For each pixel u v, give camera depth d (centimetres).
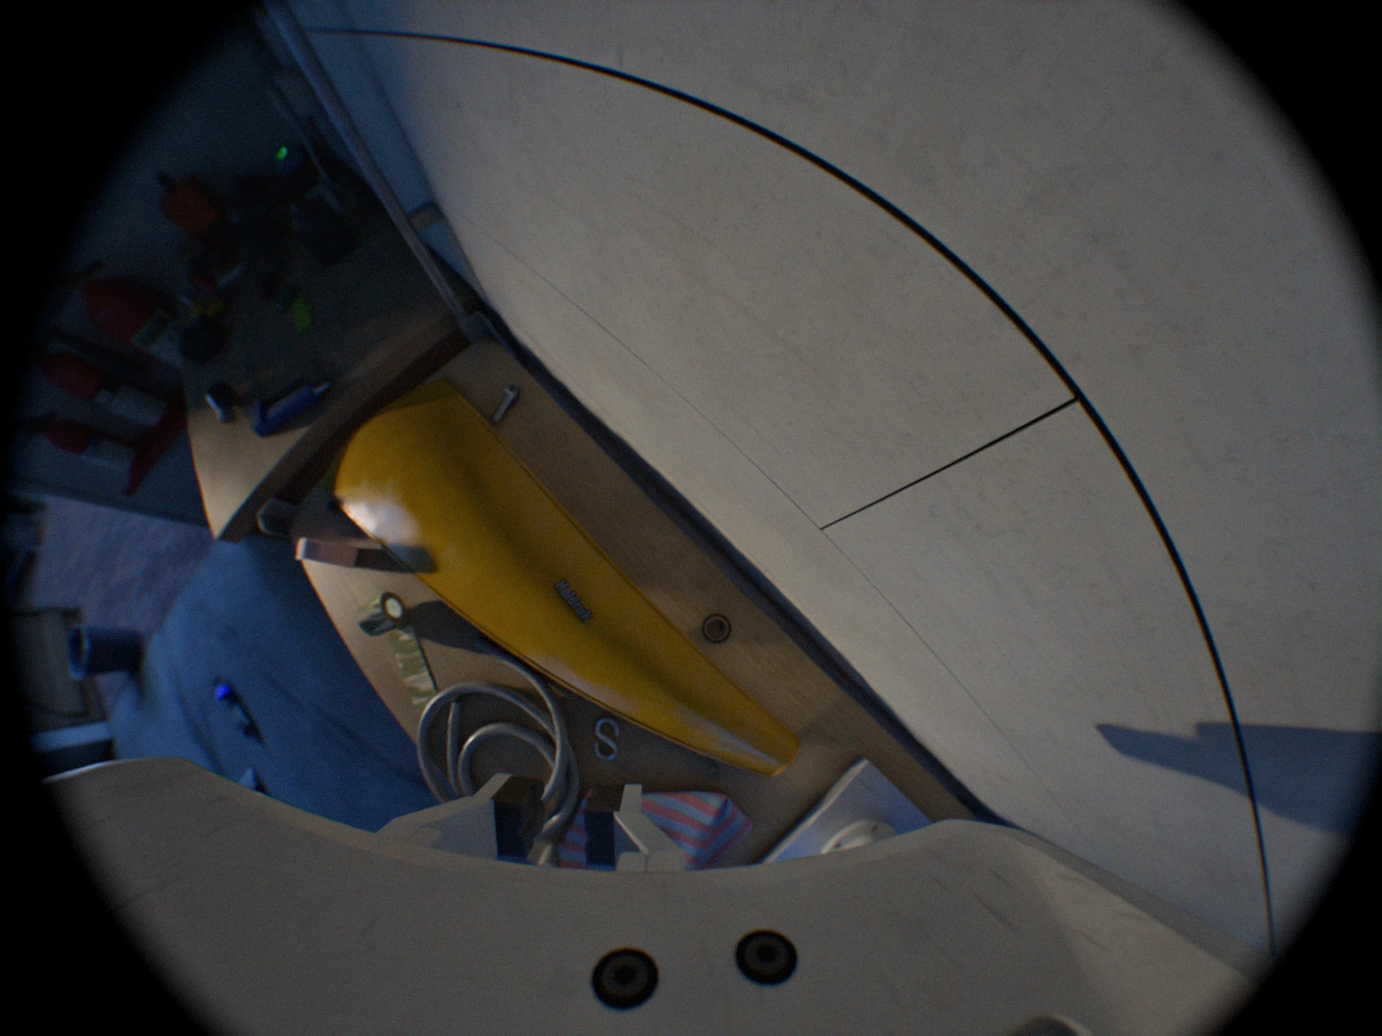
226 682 79.8
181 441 56.3
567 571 31.0
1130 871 14.0
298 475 34.0
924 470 10.5
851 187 5.6
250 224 27.9
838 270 7.5
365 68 10.2
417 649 31.6
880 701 37.5
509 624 29.6
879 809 33.5
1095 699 9.6
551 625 29.6
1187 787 6.9
